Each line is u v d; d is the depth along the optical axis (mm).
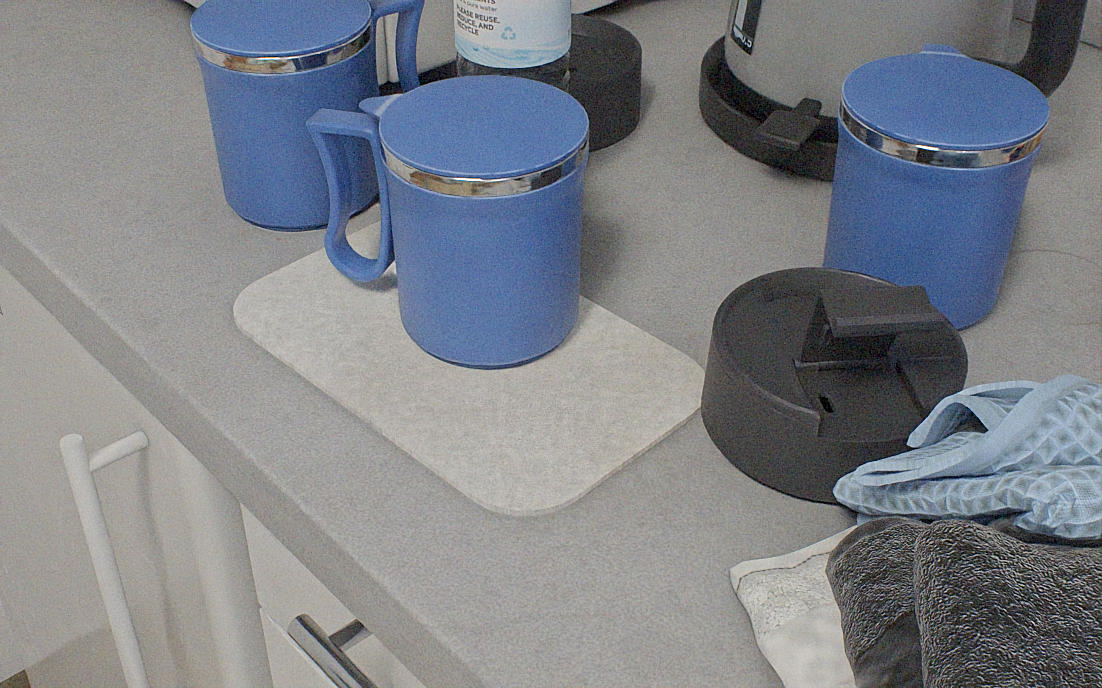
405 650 498
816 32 690
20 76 824
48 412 872
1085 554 406
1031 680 346
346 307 621
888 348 526
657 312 623
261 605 748
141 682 803
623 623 473
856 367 532
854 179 582
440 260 549
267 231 681
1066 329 612
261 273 650
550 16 619
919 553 394
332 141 587
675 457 543
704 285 641
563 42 635
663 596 483
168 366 592
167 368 591
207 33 631
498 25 615
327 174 590
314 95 634
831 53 691
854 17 678
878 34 679
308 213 671
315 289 633
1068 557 405
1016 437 422
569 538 507
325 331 606
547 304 569
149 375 602
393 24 763
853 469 506
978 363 592
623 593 484
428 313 571
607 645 465
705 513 517
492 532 509
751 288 559
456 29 636
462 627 472
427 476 534
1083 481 401
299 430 557
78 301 640
